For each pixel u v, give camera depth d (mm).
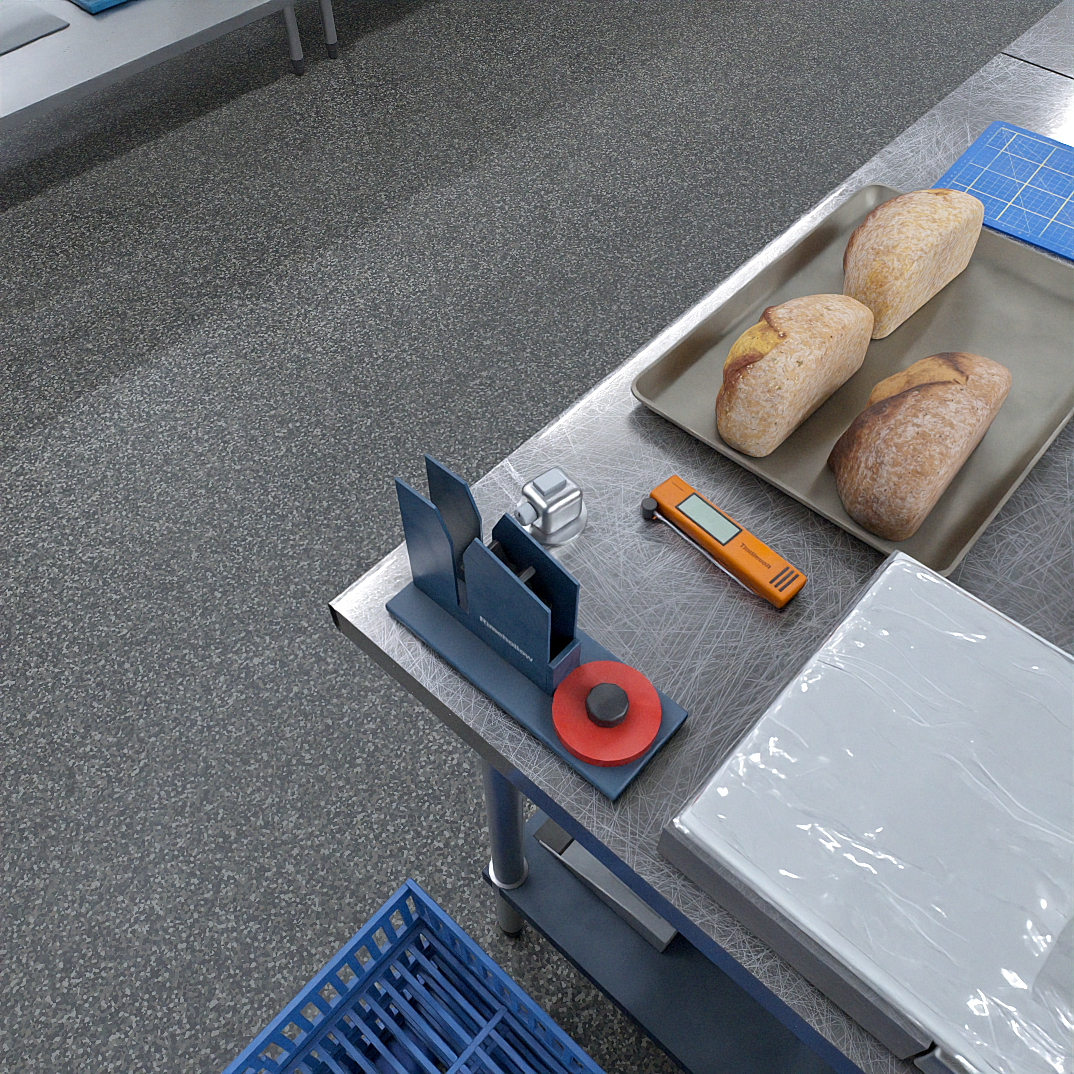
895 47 3082
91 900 1477
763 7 3243
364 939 931
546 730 685
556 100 2882
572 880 1205
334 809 1565
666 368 908
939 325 964
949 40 3110
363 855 1520
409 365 2192
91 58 2533
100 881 1494
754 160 2694
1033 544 802
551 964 1424
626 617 758
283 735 1643
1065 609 764
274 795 1579
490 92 2909
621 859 644
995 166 1131
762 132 2780
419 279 2376
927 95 2905
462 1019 1118
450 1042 1221
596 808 665
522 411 2105
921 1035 536
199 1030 1369
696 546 784
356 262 2415
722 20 3187
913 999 536
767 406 814
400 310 2306
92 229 2494
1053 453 864
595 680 696
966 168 1129
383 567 786
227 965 1422
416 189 2605
